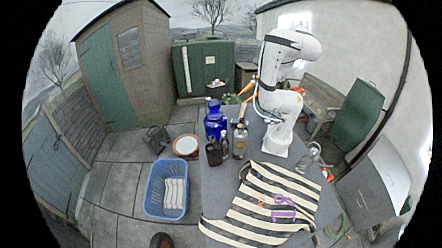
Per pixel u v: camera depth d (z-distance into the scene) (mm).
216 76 2063
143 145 1451
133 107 1466
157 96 1465
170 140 1525
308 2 1029
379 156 435
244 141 403
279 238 203
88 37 484
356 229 356
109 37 690
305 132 1690
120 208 708
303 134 1655
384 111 460
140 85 1289
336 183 917
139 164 1202
